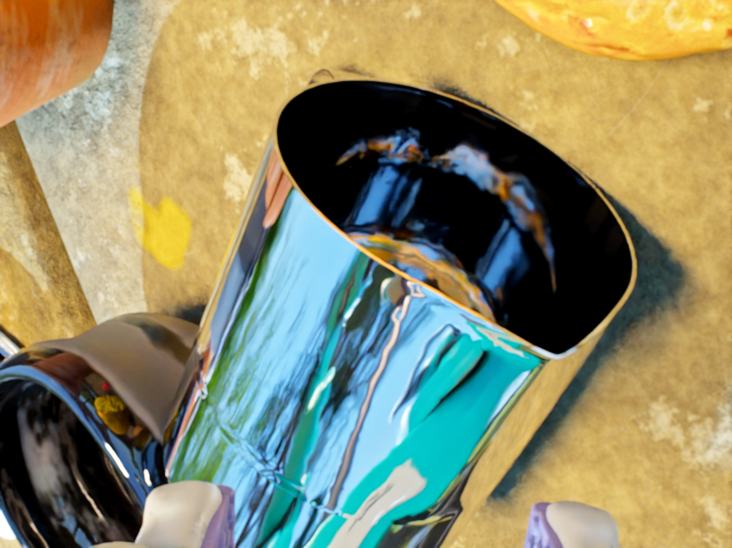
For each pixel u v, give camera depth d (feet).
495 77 0.717
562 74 0.671
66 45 0.999
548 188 0.717
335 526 0.671
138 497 0.856
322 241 0.546
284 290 0.587
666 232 0.656
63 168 1.244
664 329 0.687
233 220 1.027
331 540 0.683
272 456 0.656
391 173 0.780
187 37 0.965
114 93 1.097
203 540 0.412
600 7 0.531
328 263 0.549
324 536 0.682
